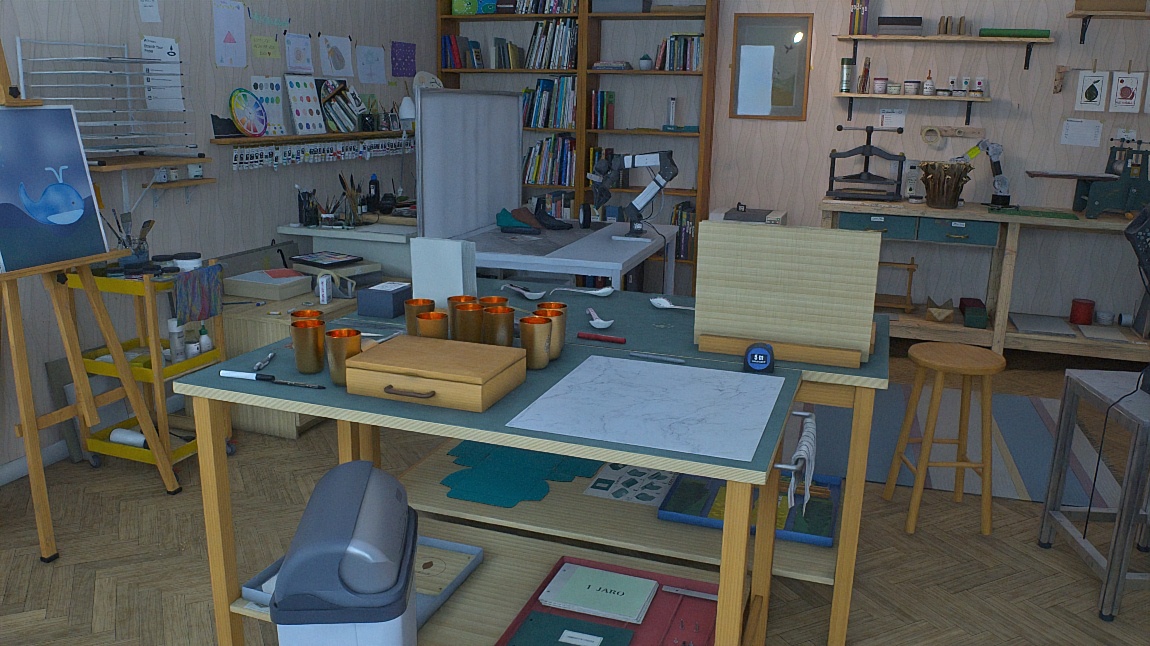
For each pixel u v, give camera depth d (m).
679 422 1.762
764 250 2.184
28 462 2.610
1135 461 2.313
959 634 2.374
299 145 4.417
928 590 2.597
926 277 5.438
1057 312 5.232
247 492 3.148
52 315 3.286
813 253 2.146
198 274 3.129
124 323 3.625
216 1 3.923
